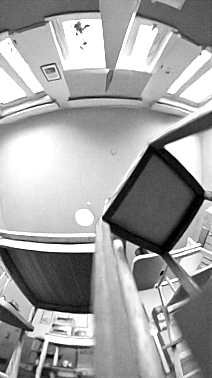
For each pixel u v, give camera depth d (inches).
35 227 97.39
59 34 18.29
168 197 15.90
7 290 64.50
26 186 89.94
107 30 9.68
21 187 89.60
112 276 5.52
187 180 14.72
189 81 44.27
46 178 90.53
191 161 98.18
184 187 15.87
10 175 86.44
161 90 57.20
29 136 82.16
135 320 5.28
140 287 22.85
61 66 35.51
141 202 15.65
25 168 87.04
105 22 7.68
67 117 82.61
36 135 82.79
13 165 85.16
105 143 89.57
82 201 96.54
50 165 88.94
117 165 93.56
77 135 86.48
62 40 21.86
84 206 97.43
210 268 14.77
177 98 67.94
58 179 91.63
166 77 43.19
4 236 17.18
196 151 96.72
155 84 51.97
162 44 22.38
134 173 13.53
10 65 25.41
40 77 39.38
